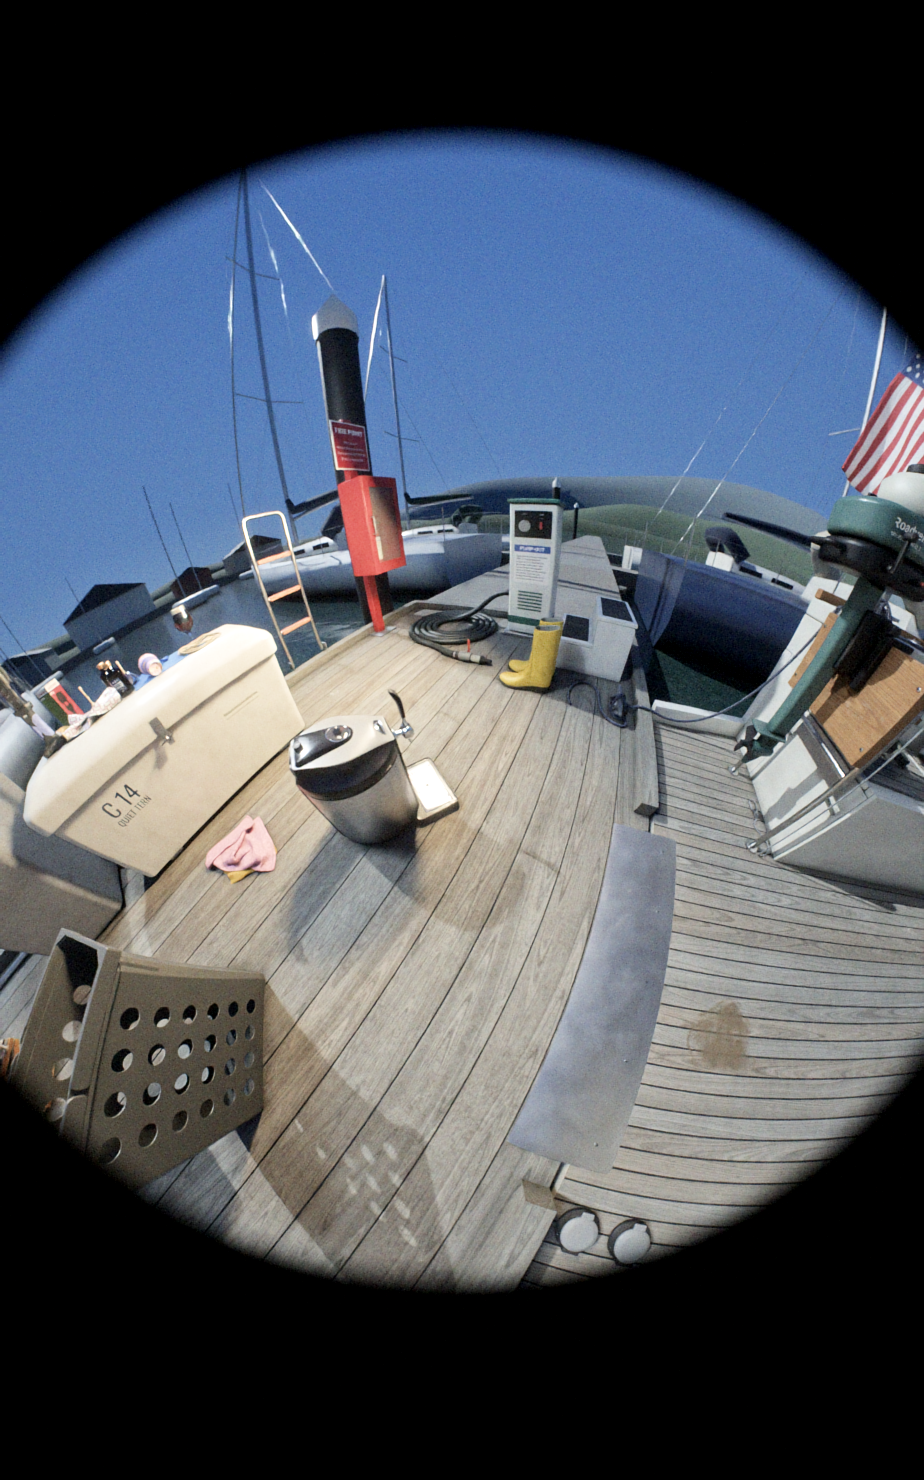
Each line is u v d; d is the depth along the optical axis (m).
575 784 0.899
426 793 0.893
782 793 0.541
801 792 0.451
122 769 0.432
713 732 1.000
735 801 0.696
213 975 0.267
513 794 0.894
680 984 0.326
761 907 0.385
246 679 0.834
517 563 1.564
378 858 0.728
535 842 0.745
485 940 0.528
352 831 0.671
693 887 0.518
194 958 0.374
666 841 0.657
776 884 0.412
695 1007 0.266
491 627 1.946
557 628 1.145
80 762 0.308
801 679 0.373
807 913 0.293
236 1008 0.304
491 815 0.837
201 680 0.652
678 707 1.034
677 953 0.392
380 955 0.496
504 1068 0.265
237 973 0.331
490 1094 0.217
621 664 1.312
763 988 0.218
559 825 0.781
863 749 0.205
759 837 0.516
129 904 0.418
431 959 0.493
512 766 0.992
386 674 1.581
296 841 0.758
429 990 0.427
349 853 0.738
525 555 1.503
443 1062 0.283
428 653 1.756
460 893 0.639
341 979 0.433
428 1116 0.178
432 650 1.788
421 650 1.800
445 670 1.568
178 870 0.586
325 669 1.710
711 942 0.378
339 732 0.600
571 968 0.439
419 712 1.278
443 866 0.707
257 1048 0.232
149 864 0.504
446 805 0.853
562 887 0.621
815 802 0.334
